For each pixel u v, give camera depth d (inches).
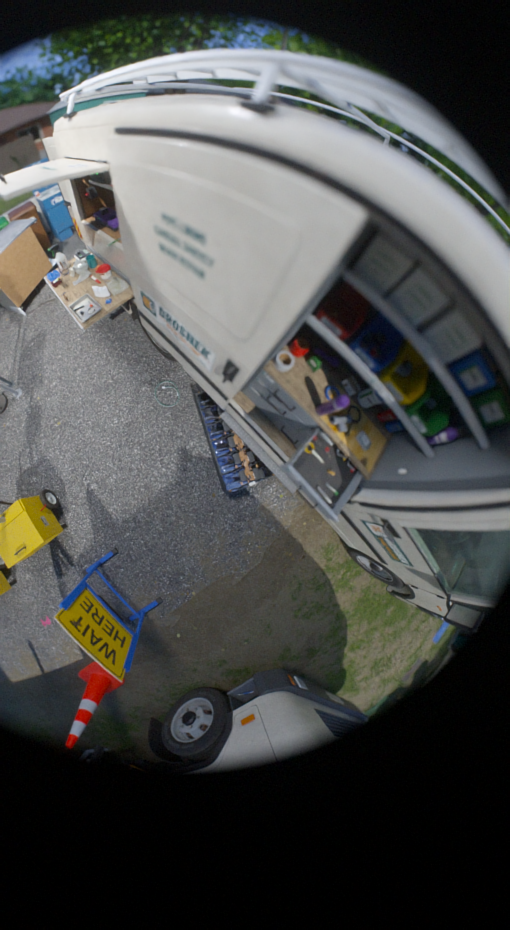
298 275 18.26
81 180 42.95
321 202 11.84
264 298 23.50
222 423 72.82
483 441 12.87
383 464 33.39
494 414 11.63
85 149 27.64
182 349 55.36
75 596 39.37
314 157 10.33
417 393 23.19
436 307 14.44
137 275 45.52
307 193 12.11
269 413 53.99
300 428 45.82
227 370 42.20
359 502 32.95
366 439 36.16
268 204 15.34
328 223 12.66
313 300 23.70
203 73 16.01
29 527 49.53
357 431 37.55
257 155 13.16
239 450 70.22
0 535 47.84
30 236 80.34
